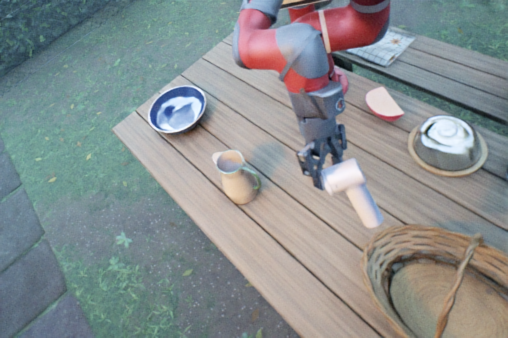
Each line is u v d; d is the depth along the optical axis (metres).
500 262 0.858
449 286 0.924
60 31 3.823
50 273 2.191
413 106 1.332
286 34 0.792
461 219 1.029
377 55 1.909
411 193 1.127
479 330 0.843
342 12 1.232
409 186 1.143
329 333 0.951
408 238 0.975
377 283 0.938
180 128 1.641
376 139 1.293
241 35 0.893
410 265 0.987
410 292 0.945
